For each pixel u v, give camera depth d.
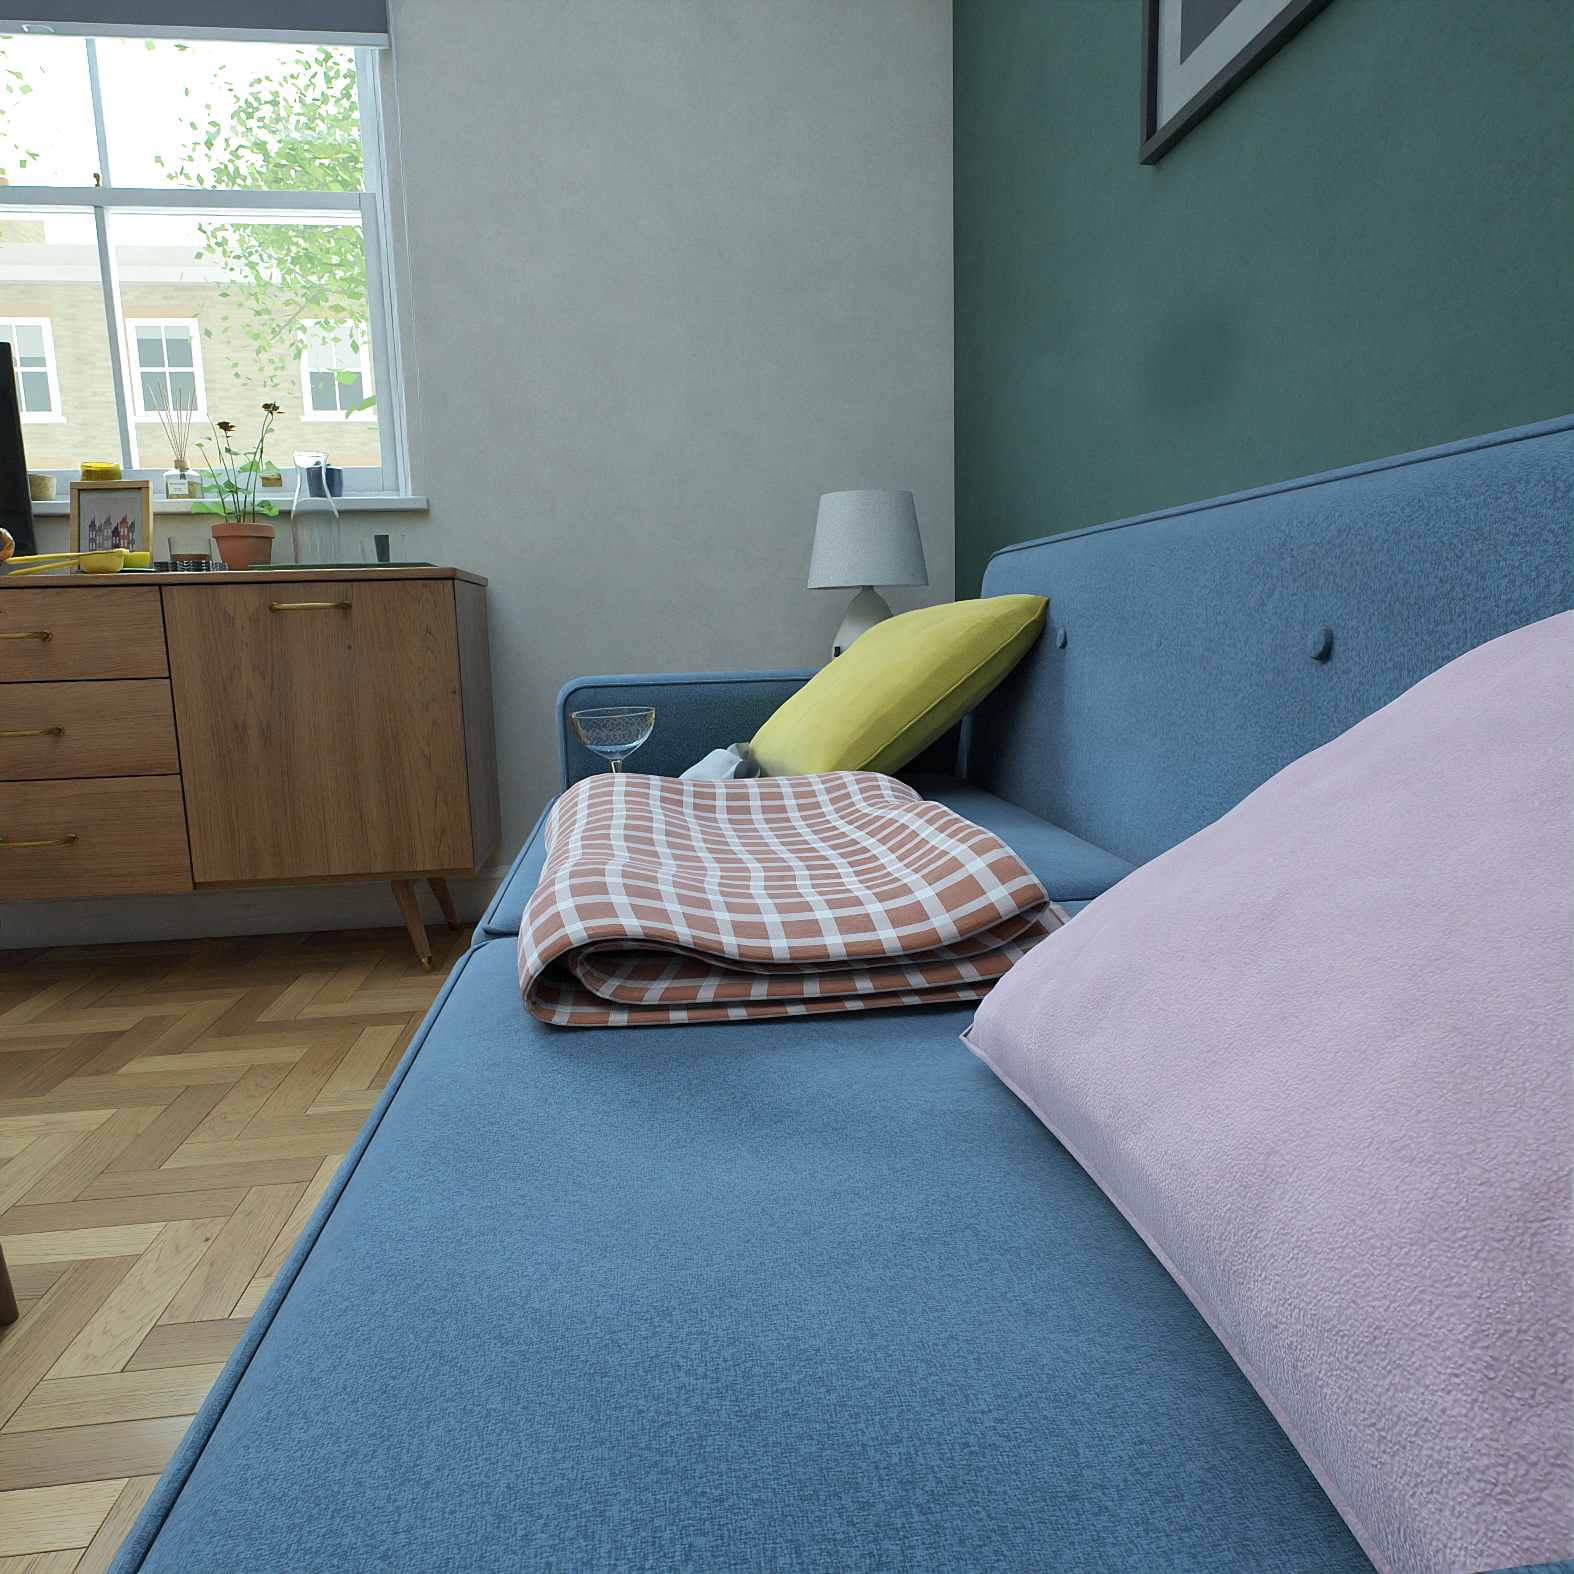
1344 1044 0.318
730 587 2.574
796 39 2.417
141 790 2.054
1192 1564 0.277
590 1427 0.320
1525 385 0.919
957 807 1.410
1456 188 0.985
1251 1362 0.318
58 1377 1.021
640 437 2.499
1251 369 1.326
